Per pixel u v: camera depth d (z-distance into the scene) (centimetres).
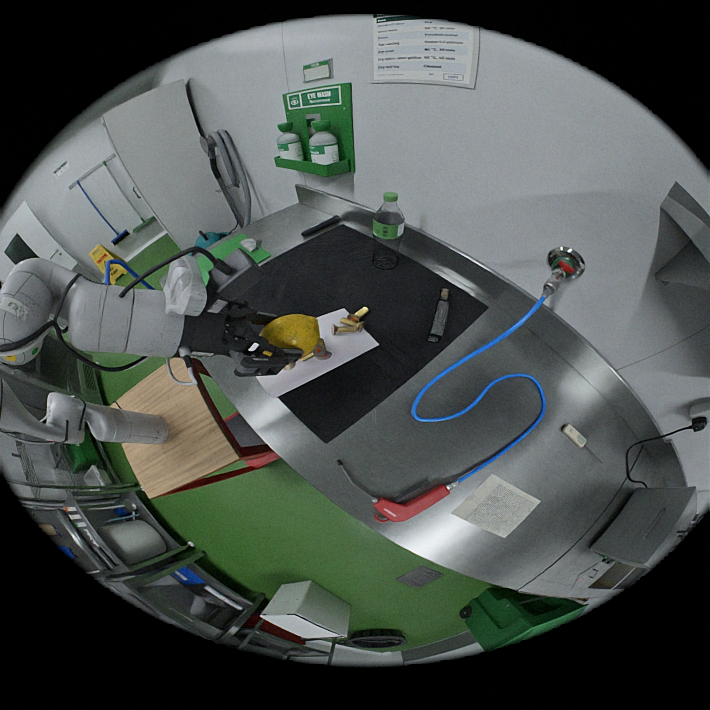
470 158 29.6
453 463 39.5
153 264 193.5
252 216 136.4
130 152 44.8
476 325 53.4
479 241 46.3
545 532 28.1
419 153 35.2
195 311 15.3
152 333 15.0
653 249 16.5
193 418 46.0
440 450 40.9
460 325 53.3
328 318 52.5
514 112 14.8
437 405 45.1
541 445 39.7
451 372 48.3
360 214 63.9
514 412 43.7
